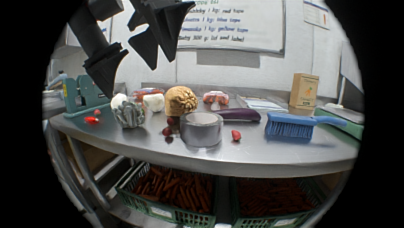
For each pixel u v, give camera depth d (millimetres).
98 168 827
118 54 207
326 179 693
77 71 1104
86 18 140
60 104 495
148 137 269
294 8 665
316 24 658
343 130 322
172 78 965
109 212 505
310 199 601
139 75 999
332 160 176
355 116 290
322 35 676
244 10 739
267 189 680
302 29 703
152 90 743
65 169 397
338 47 666
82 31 146
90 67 180
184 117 277
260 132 324
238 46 775
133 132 286
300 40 732
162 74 967
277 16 710
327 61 726
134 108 295
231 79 901
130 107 283
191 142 246
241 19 763
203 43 852
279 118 290
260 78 866
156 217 533
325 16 613
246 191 673
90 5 125
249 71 865
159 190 651
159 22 145
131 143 236
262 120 428
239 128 349
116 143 234
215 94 651
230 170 208
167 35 159
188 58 904
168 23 148
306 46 735
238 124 381
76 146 384
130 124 298
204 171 216
